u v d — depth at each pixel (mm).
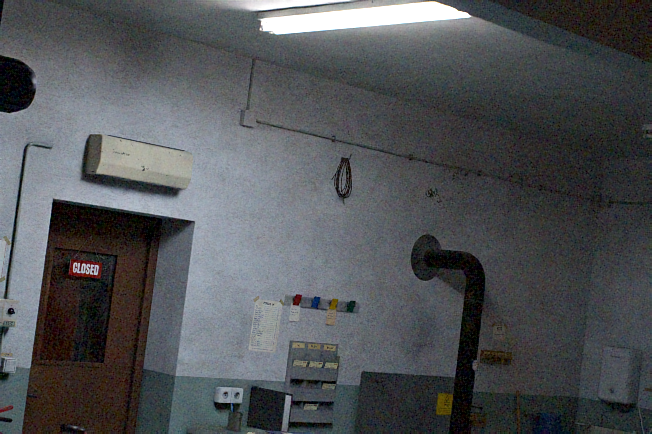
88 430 7032
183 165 6840
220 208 7187
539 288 9229
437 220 8443
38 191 6388
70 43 6478
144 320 7222
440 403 8492
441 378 8490
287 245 7544
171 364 7057
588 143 9096
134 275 7199
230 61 7192
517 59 6414
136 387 7203
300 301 7622
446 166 8454
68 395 6935
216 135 7146
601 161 9691
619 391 9193
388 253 8136
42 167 6398
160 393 7093
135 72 6756
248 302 7356
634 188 9497
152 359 7182
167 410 7031
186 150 7007
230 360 7282
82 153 6554
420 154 8303
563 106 7654
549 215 9274
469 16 5231
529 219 9116
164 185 6796
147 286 7226
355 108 7881
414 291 8318
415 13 5328
